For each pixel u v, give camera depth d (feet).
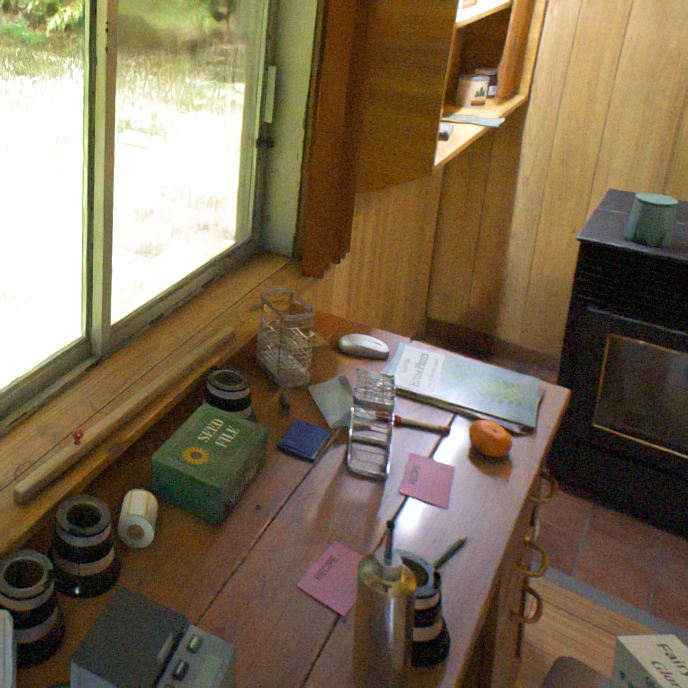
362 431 5.723
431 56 7.540
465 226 11.395
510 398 6.078
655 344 8.246
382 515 5.002
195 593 4.432
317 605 4.397
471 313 11.624
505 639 6.235
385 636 3.855
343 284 8.935
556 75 10.413
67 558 4.396
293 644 4.186
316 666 4.087
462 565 4.695
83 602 4.366
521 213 10.977
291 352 6.631
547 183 10.732
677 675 4.575
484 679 5.718
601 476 8.854
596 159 10.387
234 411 5.599
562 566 8.113
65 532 4.389
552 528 8.548
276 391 6.141
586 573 8.061
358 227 9.000
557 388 6.320
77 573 4.398
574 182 10.569
